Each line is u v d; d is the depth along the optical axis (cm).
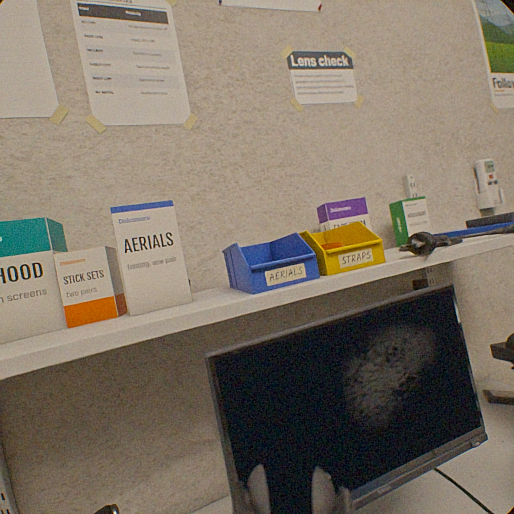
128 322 27.9
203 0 56.1
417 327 31.4
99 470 46.1
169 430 49.5
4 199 44.4
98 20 50.0
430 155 71.5
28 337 32.6
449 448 31.7
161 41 53.0
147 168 51.0
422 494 44.6
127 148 50.2
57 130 47.1
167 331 25.7
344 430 28.0
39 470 43.8
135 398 48.2
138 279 33.0
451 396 32.2
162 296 33.8
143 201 50.5
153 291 33.5
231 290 39.9
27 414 43.7
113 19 50.8
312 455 26.8
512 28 84.0
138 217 33.5
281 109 59.8
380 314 30.1
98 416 46.4
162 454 49.0
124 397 47.7
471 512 40.3
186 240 52.3
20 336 32.5
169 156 52.3
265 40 59.6
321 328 27.9
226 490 51.8
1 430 42.7
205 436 51.2
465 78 76.5
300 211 59.7
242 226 55.7
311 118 61.9
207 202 53.9
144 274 33.3
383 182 66.7
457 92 75.4
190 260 52.3
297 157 60.3
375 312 29.9
